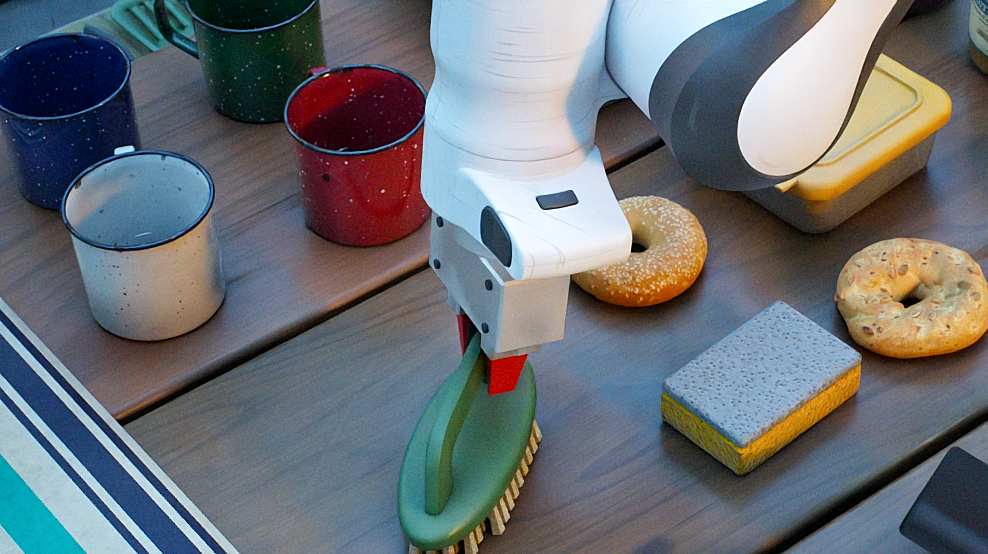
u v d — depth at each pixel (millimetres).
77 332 1349
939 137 1477
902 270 1345
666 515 1238
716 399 1259
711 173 1098
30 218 1426
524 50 1096
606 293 1350
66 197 1319
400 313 1359
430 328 1349
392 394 1309
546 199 1130
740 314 1355
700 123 1076
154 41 2049
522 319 1185
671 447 1276
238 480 1260
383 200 1378
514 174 1135
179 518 1238
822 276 1379
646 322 1351
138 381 1318
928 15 1576
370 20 1578
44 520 1238
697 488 1253
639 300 1348
